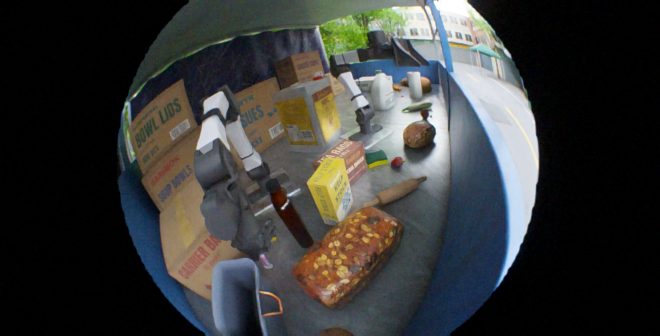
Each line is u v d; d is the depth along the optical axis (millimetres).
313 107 742
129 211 182
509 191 64
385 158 644
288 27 1546
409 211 445
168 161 530
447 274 156
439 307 101
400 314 210
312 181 410
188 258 236
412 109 1026
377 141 803
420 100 1188
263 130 1037
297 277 260
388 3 1121
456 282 103
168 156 528
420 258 315
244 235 292
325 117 821
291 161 866
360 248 279
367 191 564
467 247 125
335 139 921
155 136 465
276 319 223
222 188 239
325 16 1547
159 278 150
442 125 787
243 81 1319
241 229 286
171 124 539
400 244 369
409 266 309
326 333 202
